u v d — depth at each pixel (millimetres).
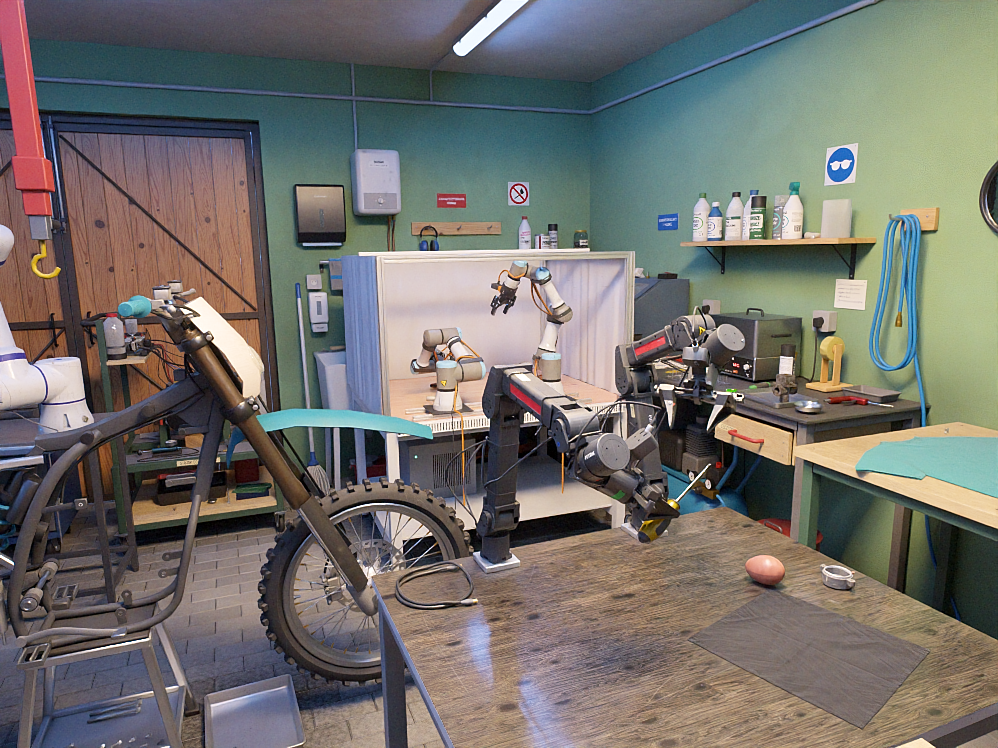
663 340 1479
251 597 2933
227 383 1811
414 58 3976
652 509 1088
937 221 2424
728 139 3408
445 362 2903
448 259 2759
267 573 2018
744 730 974
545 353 3107
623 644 1190
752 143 3255
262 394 3573
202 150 3968
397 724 1484
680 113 3749
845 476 2004
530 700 1047
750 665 1123
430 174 4344
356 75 4085
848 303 2810
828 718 996
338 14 3220
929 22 2401
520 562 1508
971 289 2339
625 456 1084
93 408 3989
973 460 1971
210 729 2110
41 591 1780
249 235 4136
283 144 4005
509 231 4599
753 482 3439
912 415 2512
